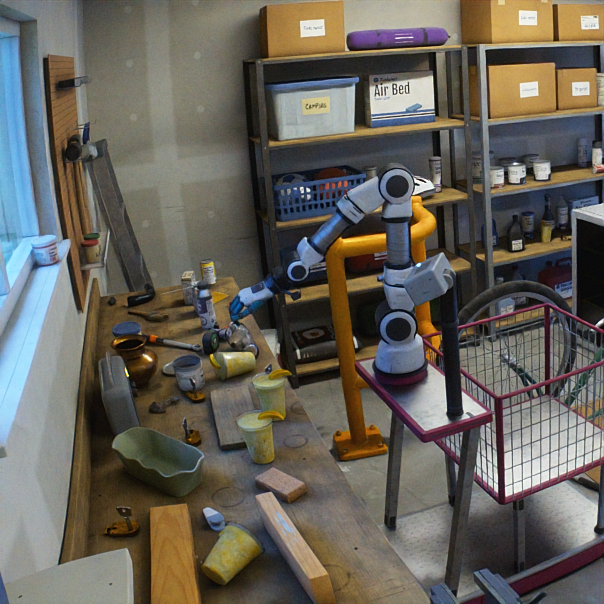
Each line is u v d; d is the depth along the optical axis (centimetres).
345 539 124.3
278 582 109.1
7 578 77.1
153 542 111.5
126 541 115.1
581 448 219.5
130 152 348.2
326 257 290.4
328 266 290.7
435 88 432.3
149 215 358.6
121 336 187.9
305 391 365.8
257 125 383.0
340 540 123.9
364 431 308.3
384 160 424.7
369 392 365.9
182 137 362.3
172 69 353.5
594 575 215.7
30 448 98.3
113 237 296.4
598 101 460.3
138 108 347.0
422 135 434.5
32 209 172.7
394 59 417.7
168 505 129.6
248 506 133.1
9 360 102.7
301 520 129.8
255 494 138.0
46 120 181.7
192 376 185.0
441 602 91.9
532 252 434.5
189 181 367.9
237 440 157.6
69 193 208.1
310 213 366.7
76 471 124.5
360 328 429.9
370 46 372.5
